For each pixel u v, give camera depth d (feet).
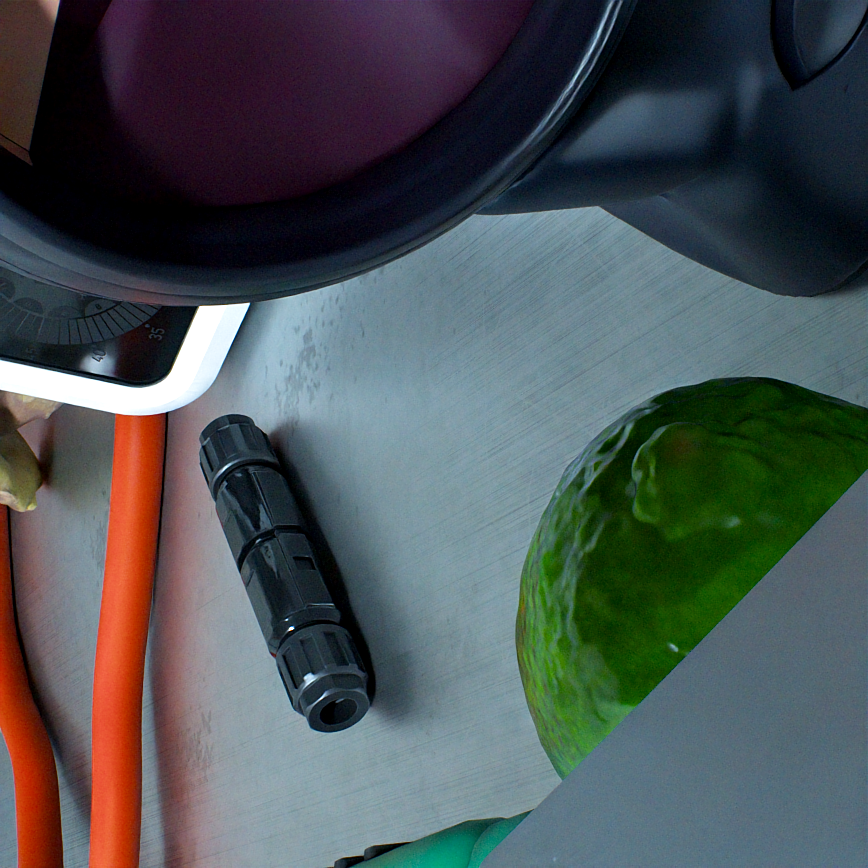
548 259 1.097
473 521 1.159
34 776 1.774
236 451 1.378
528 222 1.118
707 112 0.794
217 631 1.494
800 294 0.886
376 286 1.281
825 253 0.849
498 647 1.129
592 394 1.053
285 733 1.379
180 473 1.572
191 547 1.546
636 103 0.774
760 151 0.818
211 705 1.499
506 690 1.119
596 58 0.696
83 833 1.756
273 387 1.419
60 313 1.415
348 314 1.316
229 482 1.358
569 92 0.700
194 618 1.535
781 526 0.645
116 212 0.708
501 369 1.138
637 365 1.017
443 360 1.199
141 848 1.624
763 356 0.925
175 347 1.450
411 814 1.212
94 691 1.604
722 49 0.790
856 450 0.667
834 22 0.791
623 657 0.661
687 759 0.164
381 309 1.274
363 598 1.281
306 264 0.703
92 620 1.749
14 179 0.678
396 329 1.254
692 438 0.652
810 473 0.653
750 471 0.649
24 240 0.670
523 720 1.101
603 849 0.164
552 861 0.170
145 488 1.583
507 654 1.120
